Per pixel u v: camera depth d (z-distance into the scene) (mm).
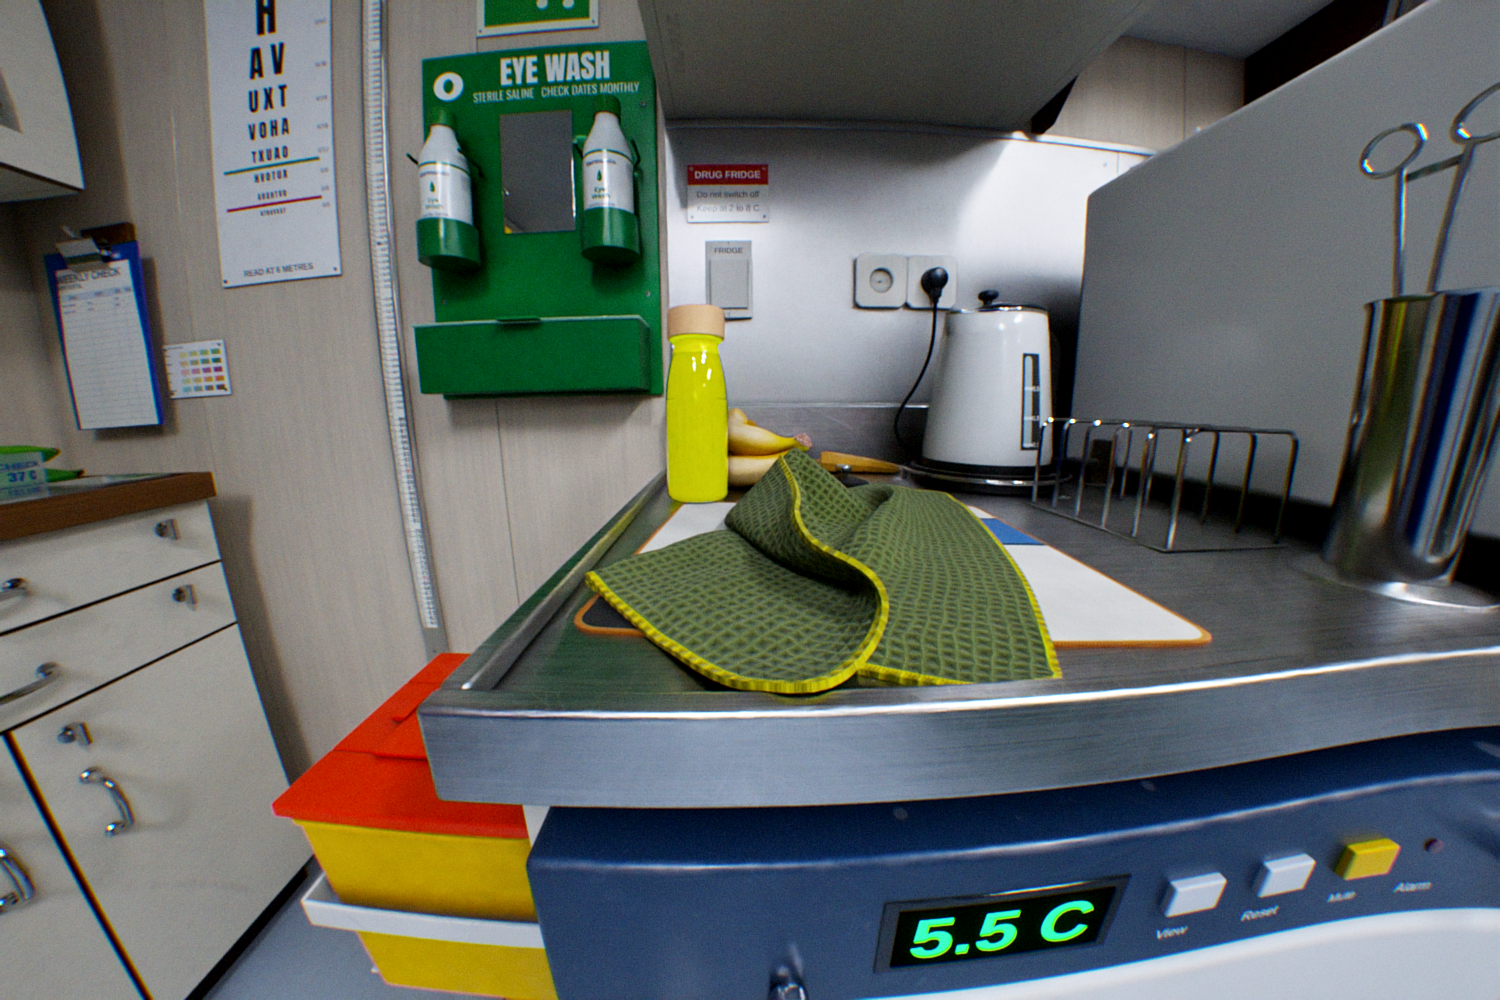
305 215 639
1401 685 129
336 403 706
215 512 742
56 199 620
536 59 597
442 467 730
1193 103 618
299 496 737
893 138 633
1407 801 148
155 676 558
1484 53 204
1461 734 168
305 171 625
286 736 842
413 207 647
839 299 681
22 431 645
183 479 596
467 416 714
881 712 125
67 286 616
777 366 701
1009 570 246
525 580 772
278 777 742
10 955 398
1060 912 151
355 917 223
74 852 445
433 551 760
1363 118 249
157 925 516
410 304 676
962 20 430
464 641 796
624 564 243
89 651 480
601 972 156
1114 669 156
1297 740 132
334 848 222
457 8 586
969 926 151
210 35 573
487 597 778
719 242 652
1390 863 150
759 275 673
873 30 454
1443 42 215
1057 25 422
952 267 661
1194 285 400
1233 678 127
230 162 616
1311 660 132
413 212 648
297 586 772
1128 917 155
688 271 671
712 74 531
